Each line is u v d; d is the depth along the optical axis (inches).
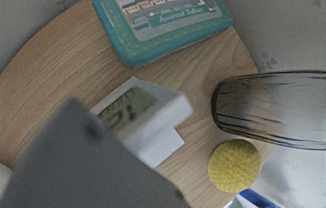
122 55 3.95
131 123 2.59
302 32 4.45
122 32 3.83
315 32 3.65
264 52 8.00
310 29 3.85
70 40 5.13
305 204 9.59
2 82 4.03
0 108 4.02
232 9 7.75
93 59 5.48
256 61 9.21
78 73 5.33
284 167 12.36
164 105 2.48
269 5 5.23
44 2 3.90
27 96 4.62
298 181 10.38
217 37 7.02
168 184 2.29
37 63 4.71
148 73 6.11
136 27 3.93
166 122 2.49
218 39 7.04
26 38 4.78
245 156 5.10
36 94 4.77
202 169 6.96
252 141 7.92
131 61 4.08
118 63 5.77
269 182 17.80
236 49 7.39
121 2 3.76
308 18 3.56
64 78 5.16
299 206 11.18
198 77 6.73
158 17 4.09
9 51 4.20
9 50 4.15
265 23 6.39
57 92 5.09
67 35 5.07
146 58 4.15
